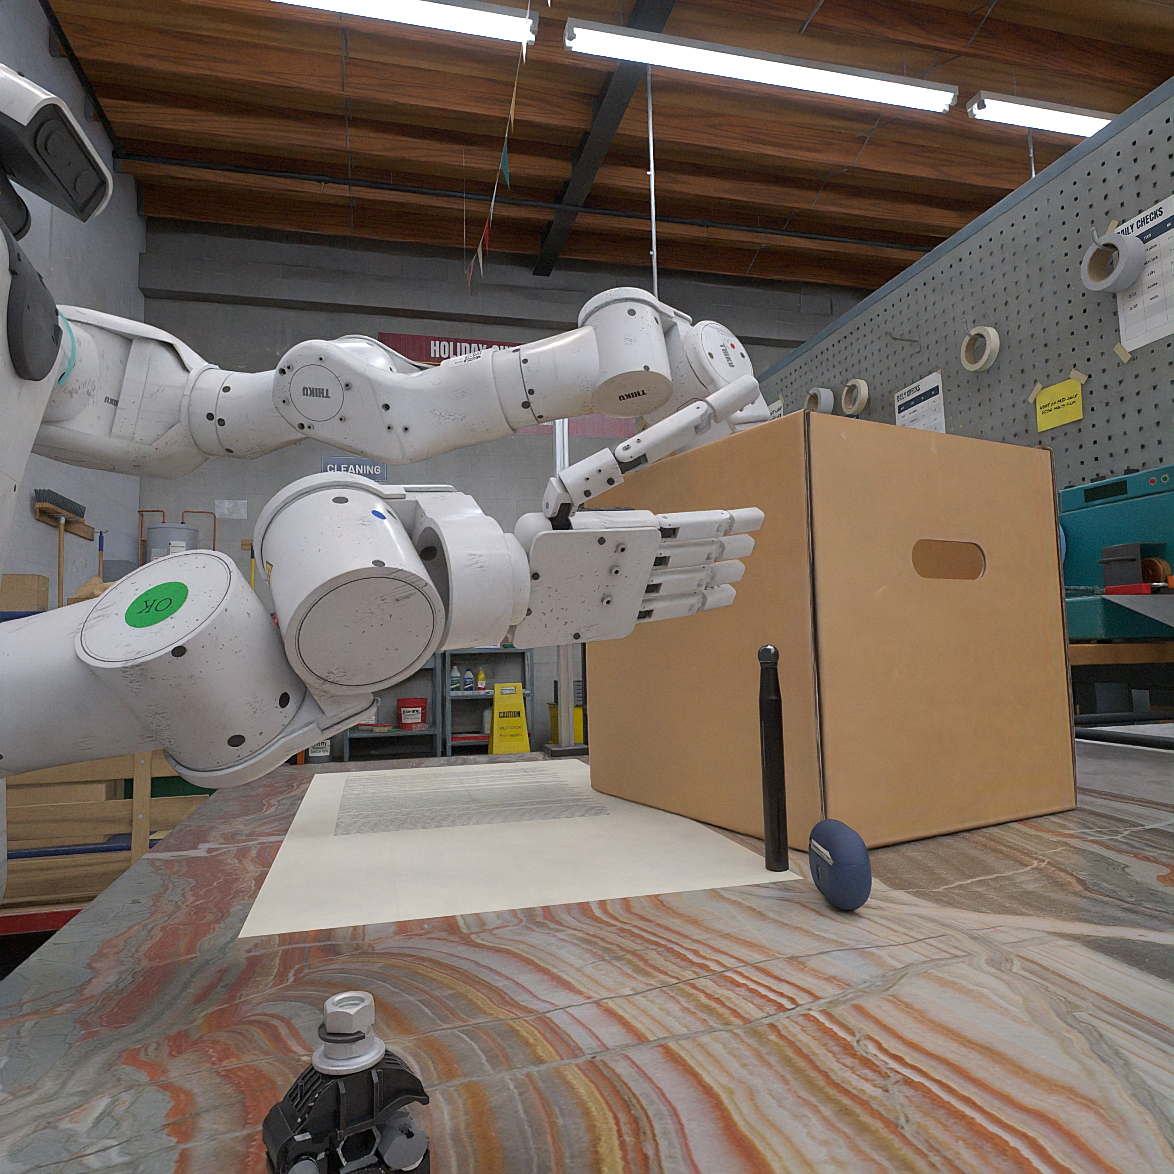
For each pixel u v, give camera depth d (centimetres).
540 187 681.0
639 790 80.7
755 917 47.0
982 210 718.6
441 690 715.4
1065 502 174.2
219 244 702.6
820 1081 29.3
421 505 44.6
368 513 41.3
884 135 621.2
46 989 38.9
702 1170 24.5
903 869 56.1
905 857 59.2
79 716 37.3
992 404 212.7
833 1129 26.4
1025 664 72.2
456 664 708.1
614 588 47.7
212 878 57.7
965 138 627.1
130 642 36.0
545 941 43.9
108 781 303.8
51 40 482.3
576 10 492.7
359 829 72.5
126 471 83.7
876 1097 28.2
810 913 47.4
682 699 74.3
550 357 74.9
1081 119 521.2
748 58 460.3
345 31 476.8
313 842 67.9
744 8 461.5
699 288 813.8
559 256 747.5
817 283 848.4
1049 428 194.3
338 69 524.0
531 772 103.6
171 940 45.3
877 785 62.1
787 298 837.9
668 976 38.9
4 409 58.8
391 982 38.9
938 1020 33.8
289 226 687.4
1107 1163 24.4
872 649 63.1
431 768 109.1
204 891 54.6
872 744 62.2
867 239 758.3
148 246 688.1
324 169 638.1
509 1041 32.8
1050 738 73.0
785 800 56.7
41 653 37.1
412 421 75.4
